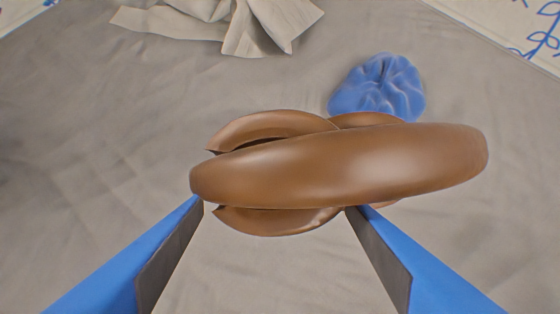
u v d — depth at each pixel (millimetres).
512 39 418
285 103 434
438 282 83
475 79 417
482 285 318
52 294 361
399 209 358
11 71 517
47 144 449
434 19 466
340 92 393
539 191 350
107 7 558
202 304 339
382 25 472
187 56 489
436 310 75
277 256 351
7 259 384
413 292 87
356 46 461
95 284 82
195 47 495
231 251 359
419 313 83
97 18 548
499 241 333
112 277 85
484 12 422
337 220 360
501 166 366
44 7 570
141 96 466
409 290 89
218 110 441
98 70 497
